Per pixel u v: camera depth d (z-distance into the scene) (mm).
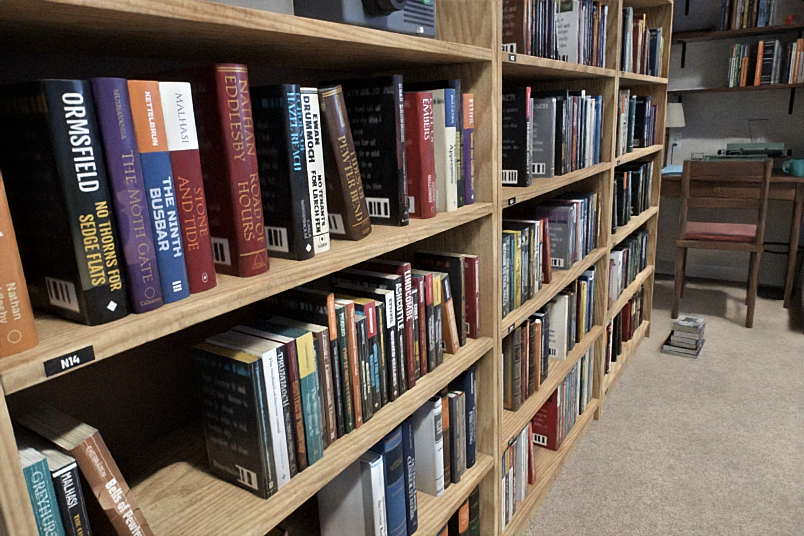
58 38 590
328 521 1025
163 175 551
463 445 1199
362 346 856
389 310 908
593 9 1622
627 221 2287
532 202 2043
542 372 1594
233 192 631
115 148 507
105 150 505
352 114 920
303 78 1043
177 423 894
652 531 1544
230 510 698
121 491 557
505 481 1426
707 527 1550
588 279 1896
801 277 3471
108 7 462
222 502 713
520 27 1245
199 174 591
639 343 2747
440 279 1049
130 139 517
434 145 1022
